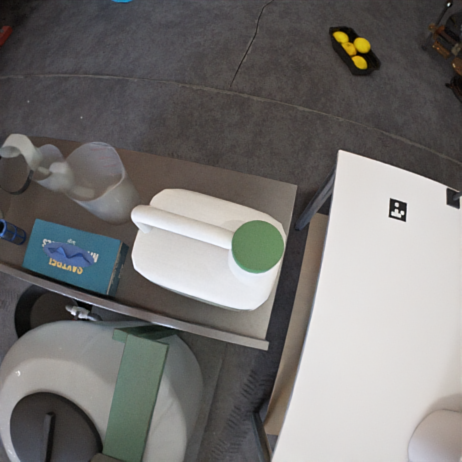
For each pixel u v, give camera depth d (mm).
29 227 829
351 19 2141
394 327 866
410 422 796
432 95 1975
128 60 2025
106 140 1879
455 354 838
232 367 1597
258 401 1556
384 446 782
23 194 851
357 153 1851
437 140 1888
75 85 1987
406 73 2015
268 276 507
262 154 1847
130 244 816
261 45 2041
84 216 834
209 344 1532
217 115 1907
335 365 847
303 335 1407
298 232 1747
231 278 515
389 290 890
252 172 1823
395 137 1880
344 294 890
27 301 1607
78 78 2001
